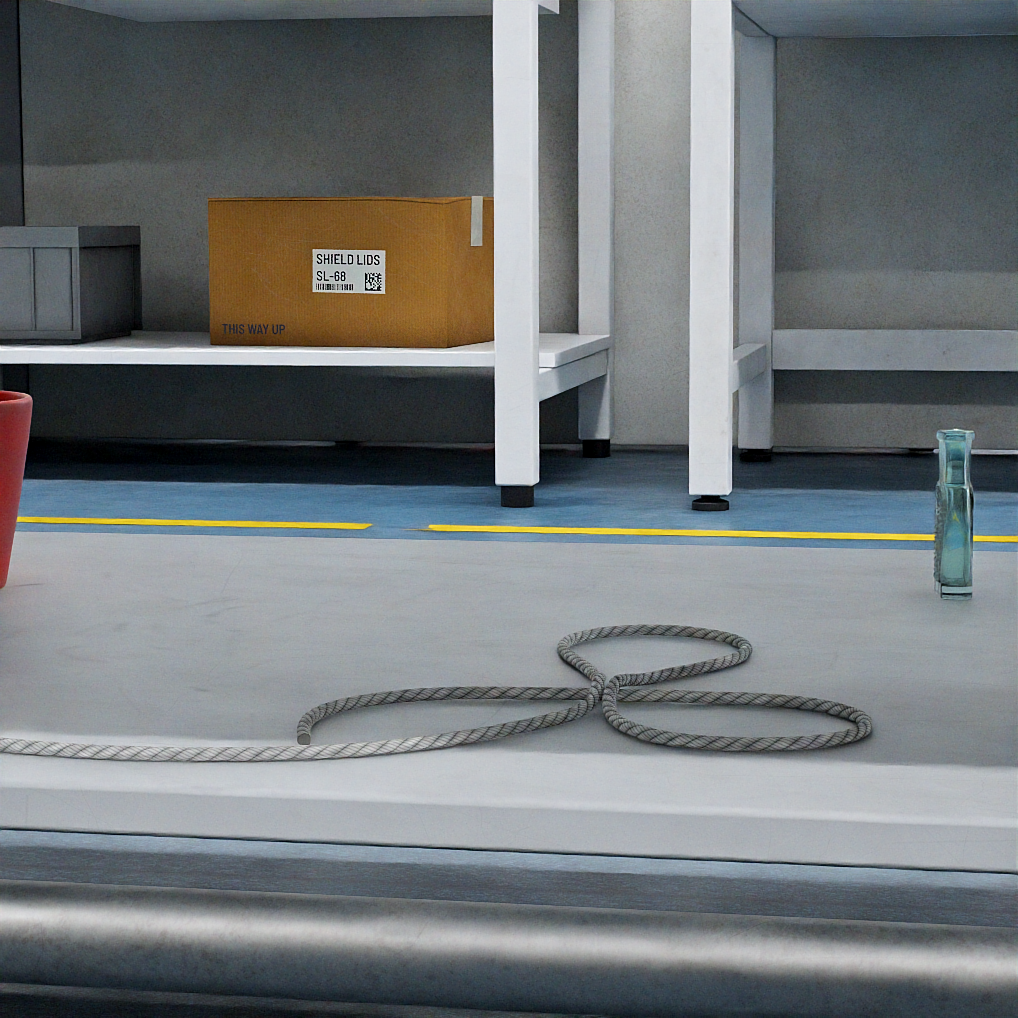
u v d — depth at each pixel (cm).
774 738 85.5
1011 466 369.3
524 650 105.8
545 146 390.3
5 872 142.6
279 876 141.5
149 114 401.6
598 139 379.0
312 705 94.1
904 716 91.6
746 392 376.4
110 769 83.3
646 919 73.8
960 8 322.4
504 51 312.9
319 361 339.5
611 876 141.2
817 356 374.3
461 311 351.3
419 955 74.2
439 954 74.1
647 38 385.4
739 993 72.4
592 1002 73.5
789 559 133.4
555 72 388.6
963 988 71.2
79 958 76.2
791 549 137.4
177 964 75.6
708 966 72.6
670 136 386.5
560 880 140.4
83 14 401.8
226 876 141.5
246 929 75.3
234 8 353.9
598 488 341.9
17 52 404.2
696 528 297.8
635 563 132.1
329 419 401.8
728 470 314.1
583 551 136.9
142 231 404.1
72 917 76.4
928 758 84.5
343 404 401.1
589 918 74.1
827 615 114.7
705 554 135.5
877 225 382.1
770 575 127.5
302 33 395.4
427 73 392.4
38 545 140.3
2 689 97.5
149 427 407.6
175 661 103.5
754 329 375.1
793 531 294.6
